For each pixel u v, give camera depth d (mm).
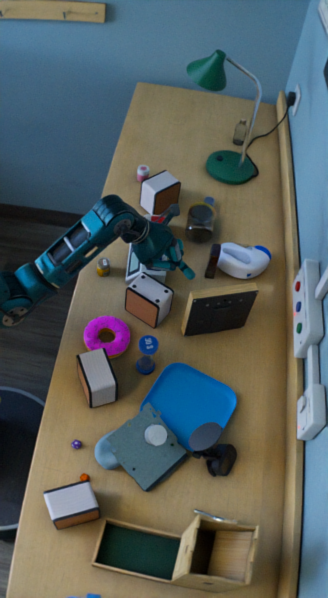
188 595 880
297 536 906
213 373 1179
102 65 1838
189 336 1230
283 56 1724
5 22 1692
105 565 866
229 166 1573
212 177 1569
